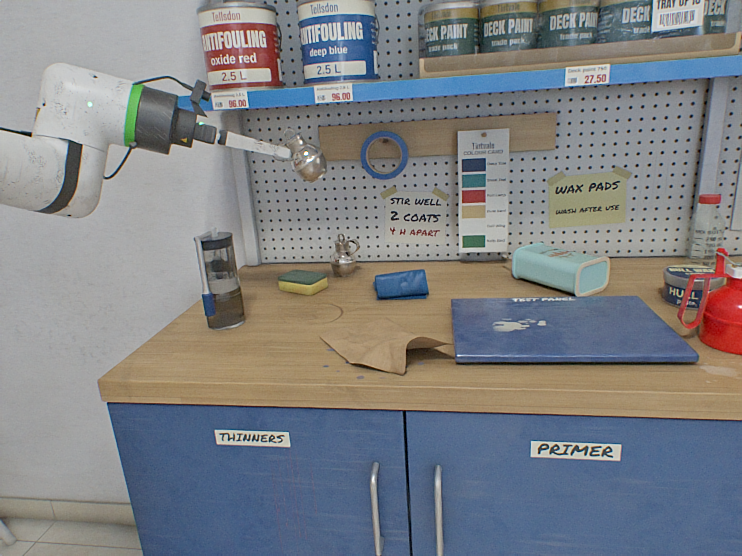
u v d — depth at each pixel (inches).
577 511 30.55
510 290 42.79
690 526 29.76
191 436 32.98
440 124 47.28
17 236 58.54
